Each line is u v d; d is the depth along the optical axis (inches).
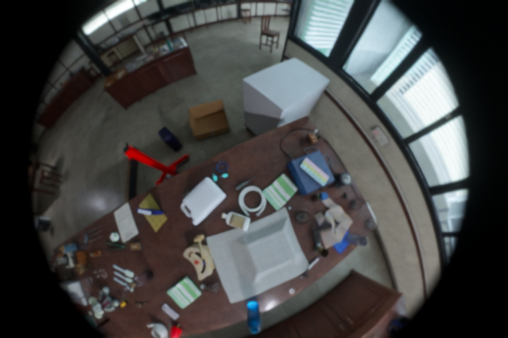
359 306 31.36
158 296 24.96
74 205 62.35
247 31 138.01
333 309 38.25
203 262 26.65
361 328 21.84
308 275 27.89
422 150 43.00
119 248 27.72
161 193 34.45
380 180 49.45
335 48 39.32
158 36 133.84
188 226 31.85
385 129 38.65
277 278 27.87
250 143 39.58
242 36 130.97
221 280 27.62
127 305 22.38
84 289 20.69
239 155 38.29
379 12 34.92
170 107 89.02
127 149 34.14
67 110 103.56
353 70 102.47
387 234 51.62
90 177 70.47
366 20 21.97
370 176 54.68
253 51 115.72
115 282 24.56
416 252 33.00
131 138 80.68
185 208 30.86
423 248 29.19
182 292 25.71
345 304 36.83
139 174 71.98
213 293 26.42
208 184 30.36
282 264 28.03
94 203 64.41
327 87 55.82
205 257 26.65
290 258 28.00
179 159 71.65
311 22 44.30
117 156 76.06
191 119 75.31
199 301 25.45
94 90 109.40
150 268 27.55
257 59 109.81
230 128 82.19
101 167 73.23
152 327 20.81
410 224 36.49
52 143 84.26
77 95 104.84
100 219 30.79
